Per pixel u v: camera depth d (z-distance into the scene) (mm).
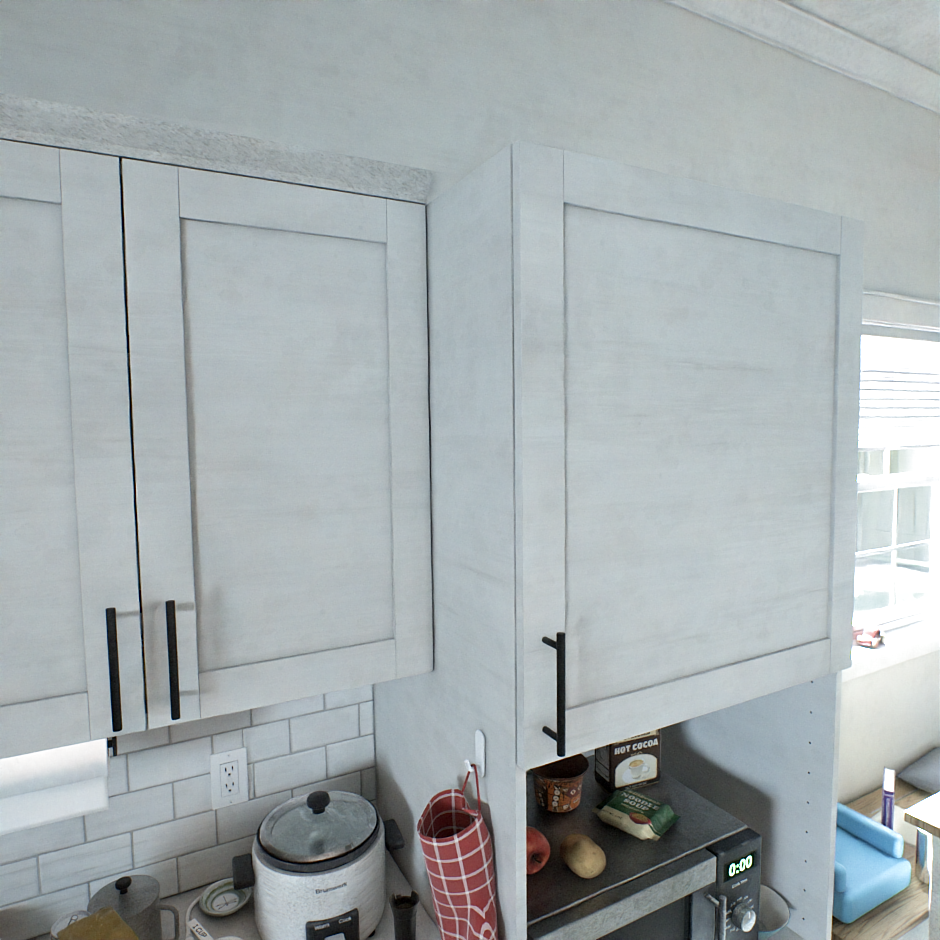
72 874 1164
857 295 1177
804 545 1155
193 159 899
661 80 1724
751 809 1431
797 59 1977
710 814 1271
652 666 995
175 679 888
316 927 1064
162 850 1234
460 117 1454
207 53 1203
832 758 1257
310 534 1018
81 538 863
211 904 1214
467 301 964
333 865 1082
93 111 821
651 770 1376
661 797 1333
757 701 1406
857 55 2049
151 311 888
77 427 854
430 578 1111
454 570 1042
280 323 978
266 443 978
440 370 1055
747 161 1895
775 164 1953
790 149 1982
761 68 1903
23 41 1069
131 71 1146
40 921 1143
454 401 1016
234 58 1225
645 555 976
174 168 891
